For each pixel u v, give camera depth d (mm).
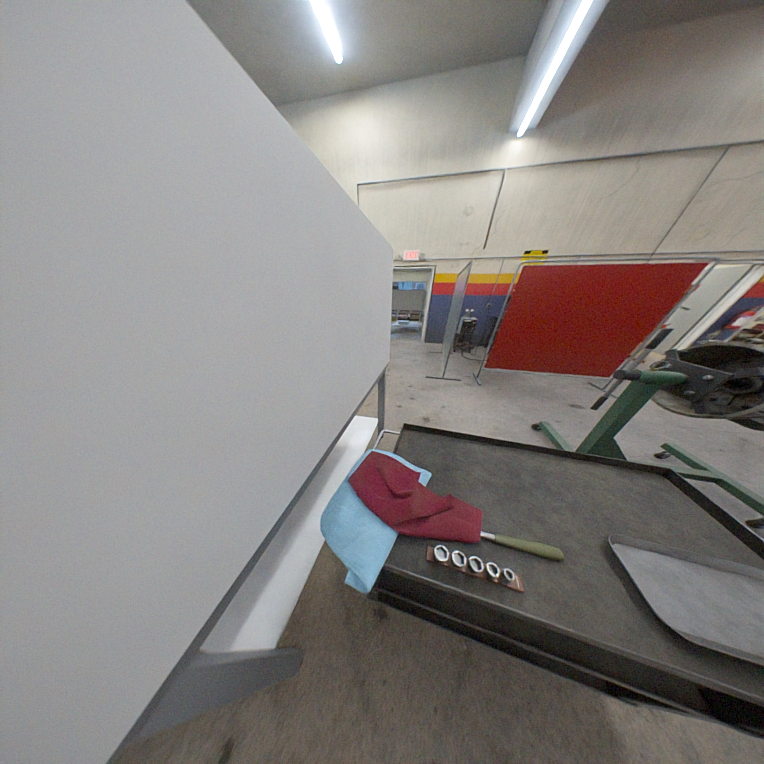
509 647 576
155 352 153
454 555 343
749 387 813
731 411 859
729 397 879
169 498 178
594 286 1896
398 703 551
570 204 3067
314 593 753
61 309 111
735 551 367
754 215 2756
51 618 125
